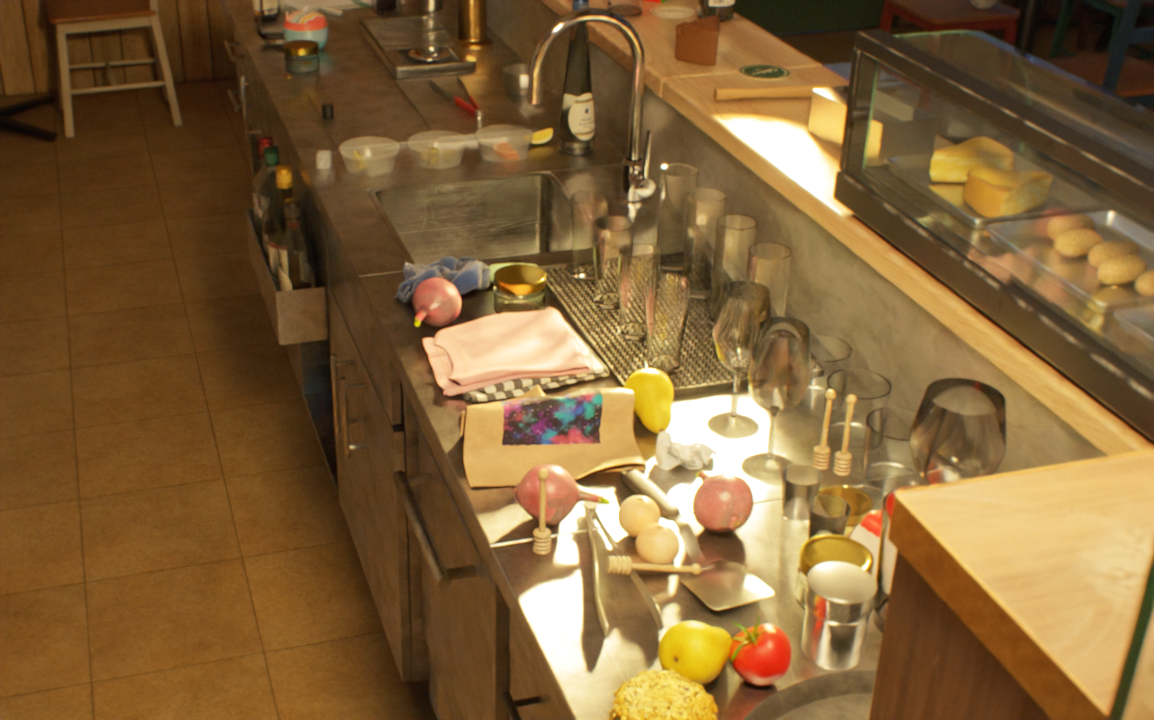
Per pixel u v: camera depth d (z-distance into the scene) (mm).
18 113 5801
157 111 5883
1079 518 792
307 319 2977
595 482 1832
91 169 5299
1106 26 6883
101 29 5473
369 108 3116
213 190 5120
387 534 2619
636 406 1940
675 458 1864
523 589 1636
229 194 5087
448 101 3139
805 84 2563
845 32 6960
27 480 3462
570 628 1576
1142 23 7123
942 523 787
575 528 1743
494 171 2801
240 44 3671
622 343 2159
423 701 2783
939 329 1854
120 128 5698
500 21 3601
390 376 2386
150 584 3104
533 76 2491
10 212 4935
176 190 5119
